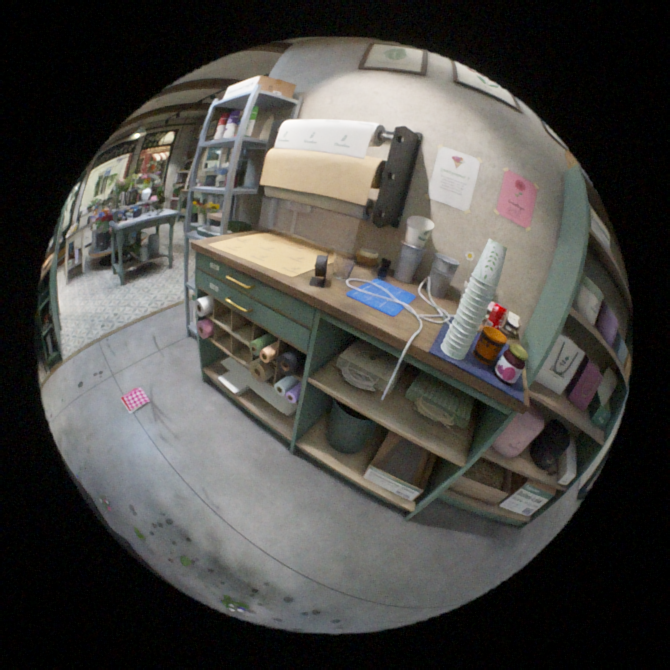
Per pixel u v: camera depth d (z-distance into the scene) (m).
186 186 4.769
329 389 1.003
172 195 5.218
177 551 0.634
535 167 0.707
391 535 0.994
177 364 1.645
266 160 1.100
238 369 1.546
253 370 1.160
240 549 0.793
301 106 1.171
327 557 0.856
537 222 0.842
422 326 0.828
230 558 0.731
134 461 0.951
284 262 1.049
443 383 1.096
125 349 1.586
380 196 0.943
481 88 0.556
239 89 0.900
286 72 1.048
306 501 1.104
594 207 0.467
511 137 0.697
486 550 0.839
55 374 0.979
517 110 0.511
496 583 0.440
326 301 0.826
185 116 3.676
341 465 1.200
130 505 0.712
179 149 4.470
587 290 0.553
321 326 0.932
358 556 0.878
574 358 0.691
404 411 0.979
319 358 1.046
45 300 0.743
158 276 2.660
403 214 1.198
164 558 0.538
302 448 1.251
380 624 0.403
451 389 1.063
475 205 0.992
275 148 1.052
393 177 0.922
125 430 1.075
